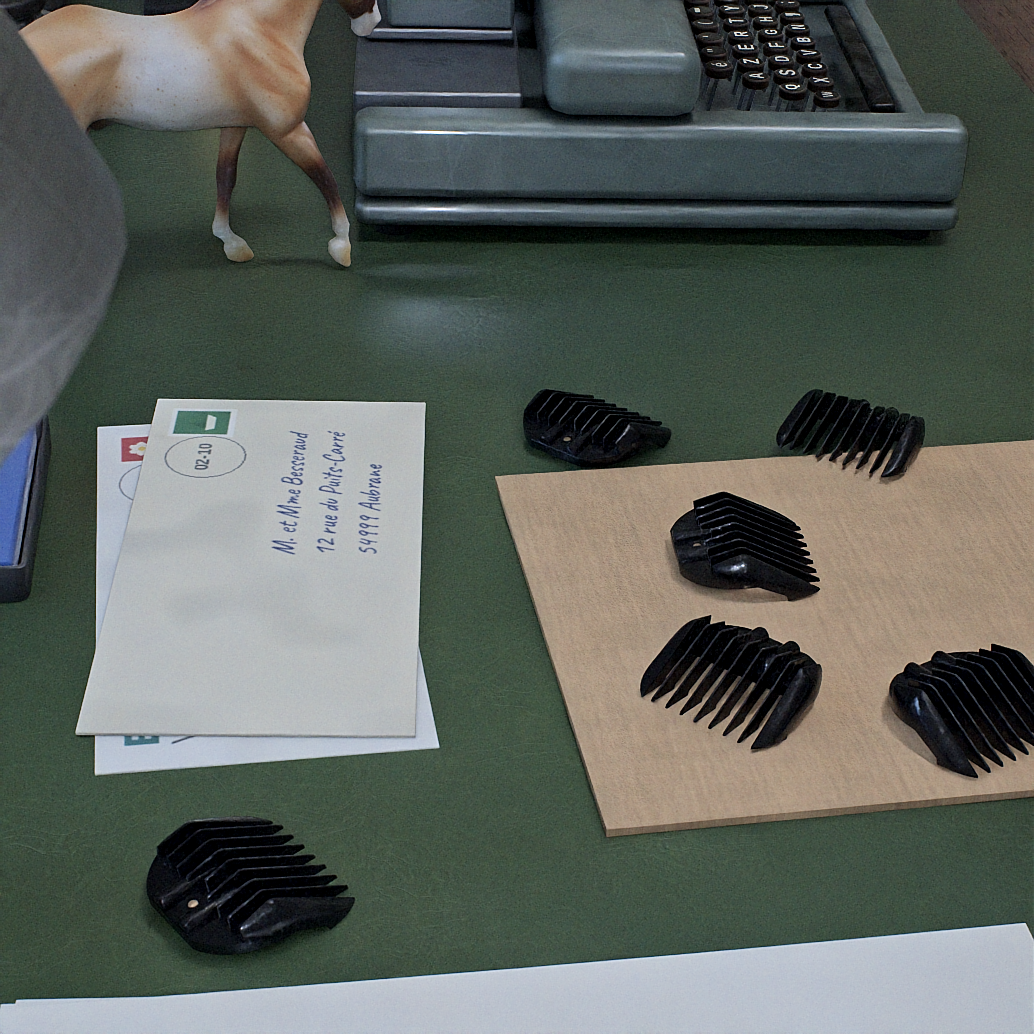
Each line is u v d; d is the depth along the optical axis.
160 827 0.653
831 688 0.717
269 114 0.924
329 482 0.821
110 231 0.187
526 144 0.984
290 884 0.621
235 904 0.609
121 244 0.189
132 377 0.891
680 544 0.777
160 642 0.730
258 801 0.664
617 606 0.754
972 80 1.213
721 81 1.142
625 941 0.617
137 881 0.632
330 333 0.930
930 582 0.773
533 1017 0.586
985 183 1.089
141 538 0.784
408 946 0.612
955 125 0.994
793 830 0.660
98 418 0.862
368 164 0.987
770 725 0.689
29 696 0.706
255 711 0.699
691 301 0.966
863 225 1.014
